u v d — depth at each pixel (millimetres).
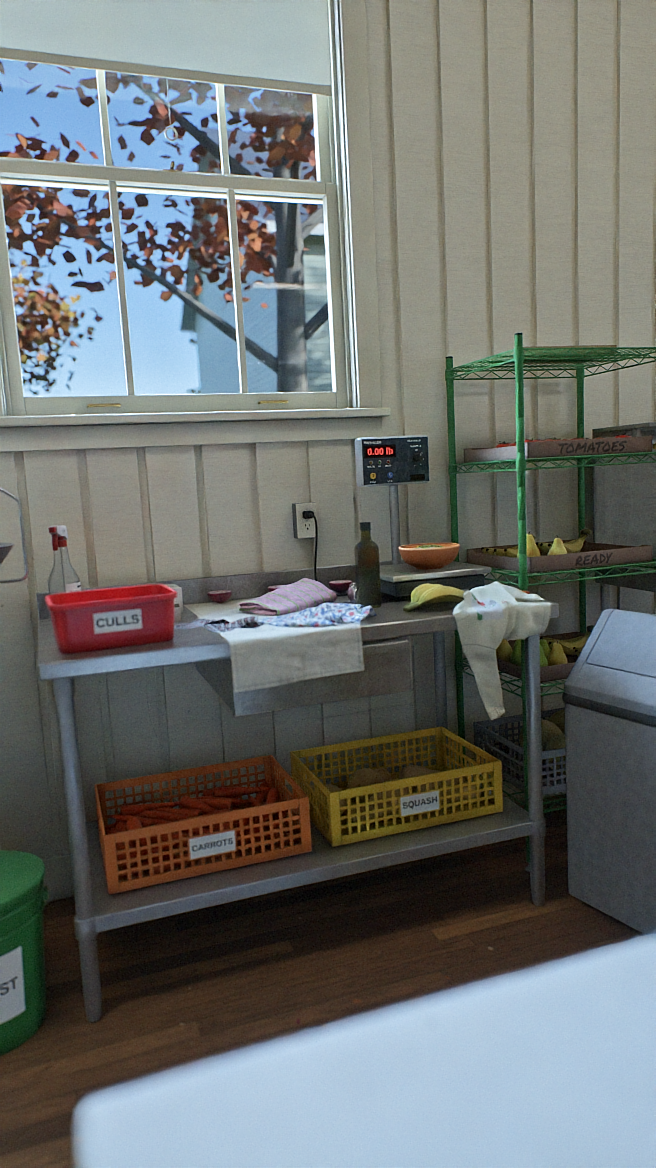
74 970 2193
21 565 2441
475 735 2931
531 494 2996
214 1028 1929
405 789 2399
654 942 744
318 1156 531
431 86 2703
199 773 2481
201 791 2491
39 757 2518
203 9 2467
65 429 2426
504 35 2768
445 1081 589
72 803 1898
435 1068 602
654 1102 562
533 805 2335
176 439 2536
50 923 2437
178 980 2121
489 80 2768
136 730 2608
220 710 2701
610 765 2220
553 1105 563
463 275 2813
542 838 2350
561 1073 591
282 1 2540
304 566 2736
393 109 2669
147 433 2505
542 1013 656
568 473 3039
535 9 2795
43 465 2431
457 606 2170
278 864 2167
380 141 2666
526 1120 551
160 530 2565
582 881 2358
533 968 2091
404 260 2736
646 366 3101
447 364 2776
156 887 2081
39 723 2507
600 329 3017
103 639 1916
